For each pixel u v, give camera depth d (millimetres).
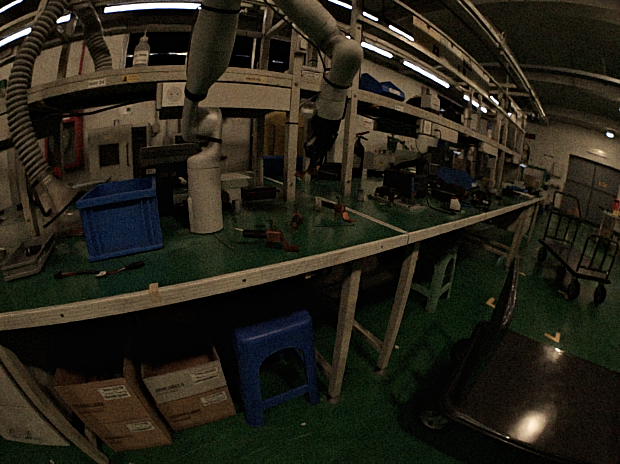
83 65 1870
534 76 3283
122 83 530
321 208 946
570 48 1858
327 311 1617
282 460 681
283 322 789
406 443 751
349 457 707
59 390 349
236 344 718
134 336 751
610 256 2737
